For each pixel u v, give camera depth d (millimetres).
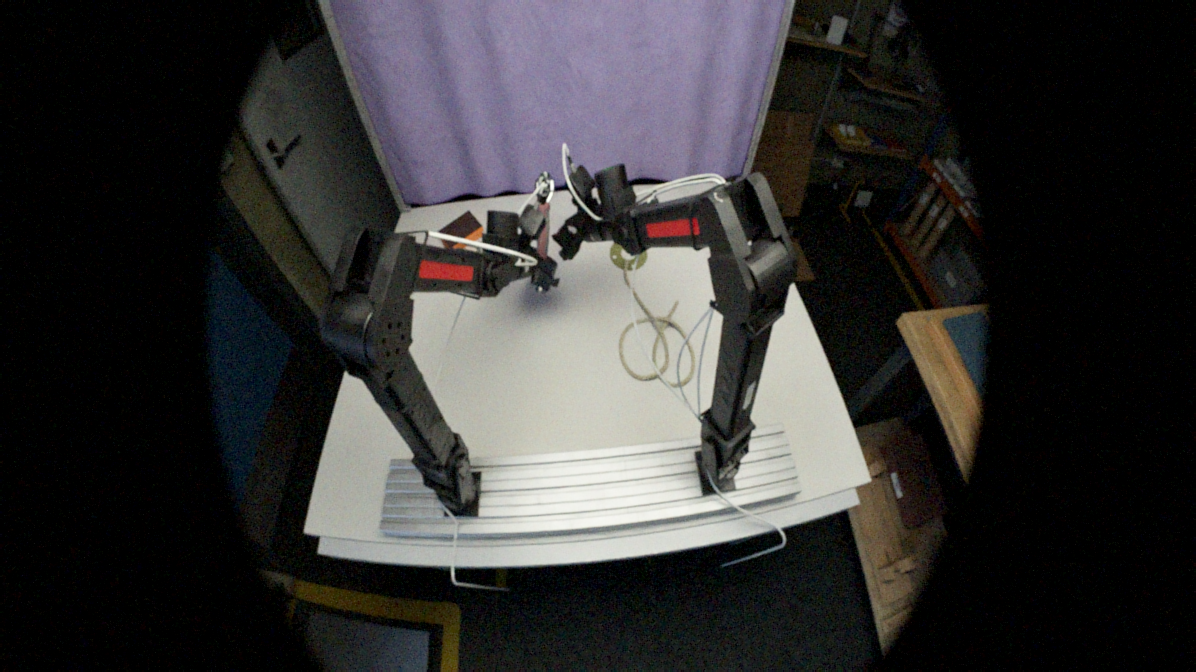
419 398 388
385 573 1233
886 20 1444
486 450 667
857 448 638
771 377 738
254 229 1127
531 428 691
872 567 1024
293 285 1369
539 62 846
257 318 1299
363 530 574
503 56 812
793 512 587
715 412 477
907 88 1589
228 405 1097
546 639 1136
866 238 2272
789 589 1182
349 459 648
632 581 1243
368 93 830
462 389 739
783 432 633
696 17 777
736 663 1062
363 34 711
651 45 846
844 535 1266
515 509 570
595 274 912
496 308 858
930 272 1955
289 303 1342
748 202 360
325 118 1324
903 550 1035
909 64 1693
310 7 1114
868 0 1471
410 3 704
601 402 719
